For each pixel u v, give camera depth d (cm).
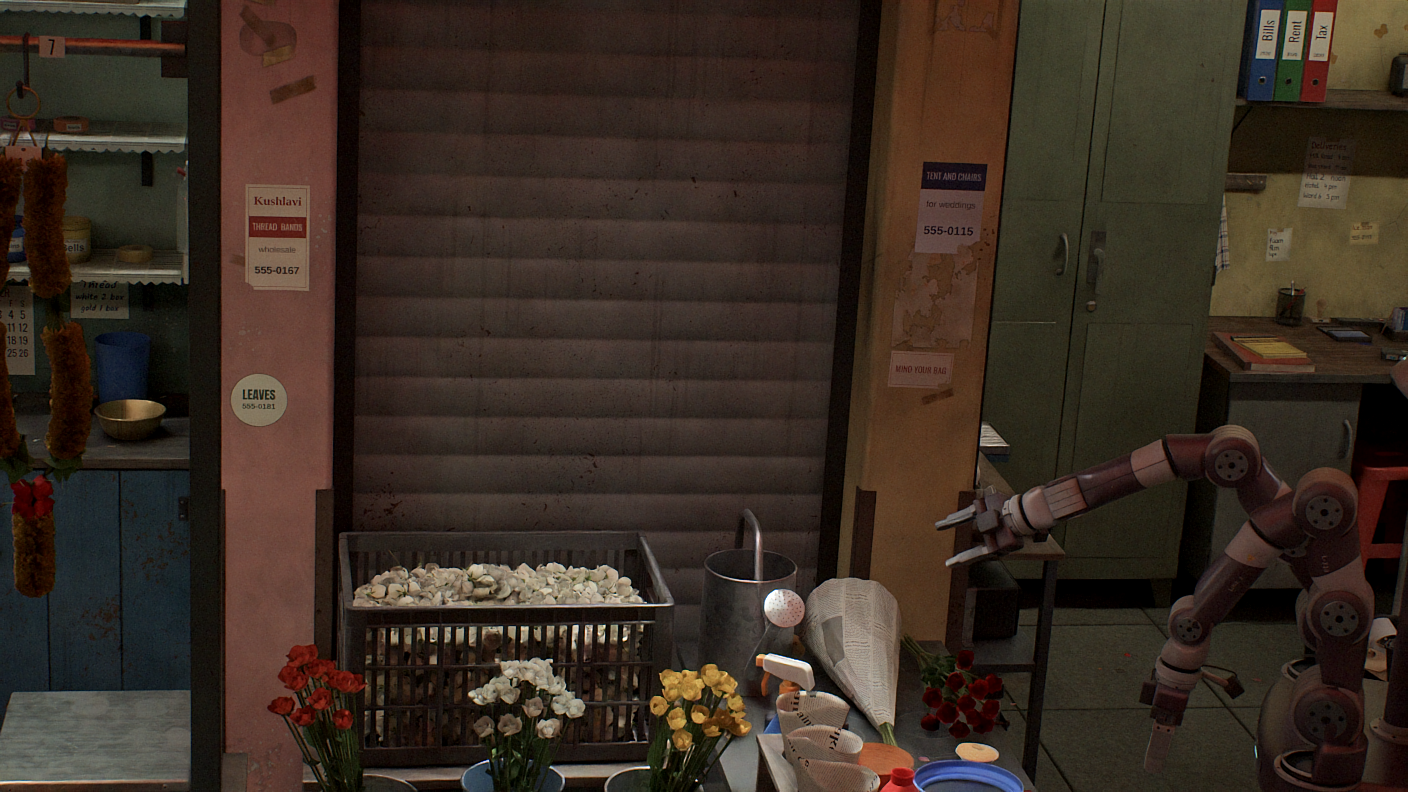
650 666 420.0
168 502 528.4
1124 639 667.2
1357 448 699.8
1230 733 610.8
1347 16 693.7
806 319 458.7
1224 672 648.7
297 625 443.6
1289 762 363.4
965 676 425.9
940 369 448.3
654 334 455.1
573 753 403.2
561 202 444.5
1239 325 704.9
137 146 528.4
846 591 435.5
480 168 440.4
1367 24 695.4
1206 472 387.1
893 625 434.0
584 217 446.6
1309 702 353.7
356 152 433.4
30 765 369.0
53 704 390.5
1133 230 652.3
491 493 460.0
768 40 441.5
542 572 419.7
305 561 440.2
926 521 457.2
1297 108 699.7
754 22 440.4
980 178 438.4
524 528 462.9
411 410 452.1
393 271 443.4
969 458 454.7
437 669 394.3
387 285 444.1
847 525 464.1
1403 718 372.9
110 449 528.0
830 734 366.7
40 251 295.5
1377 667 532.4
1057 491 393.1
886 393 448.2
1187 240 655.6
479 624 393.1
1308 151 704.0
